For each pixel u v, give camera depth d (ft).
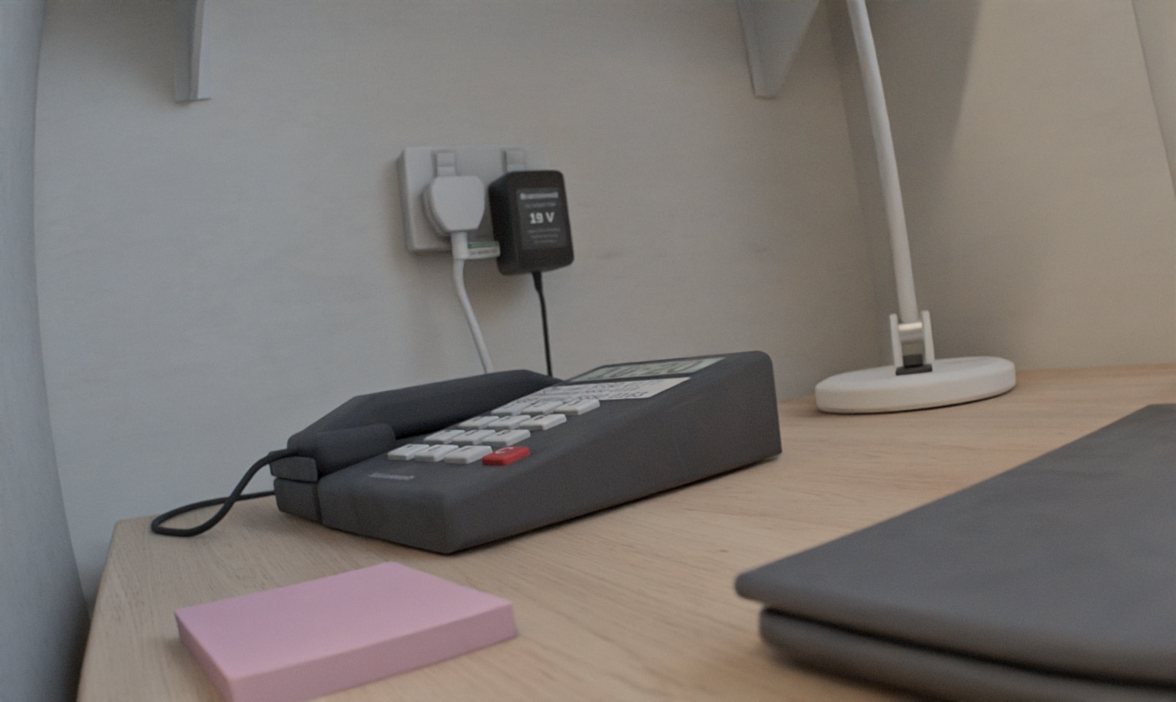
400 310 2.100
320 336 2.003
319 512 1.357
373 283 2.069
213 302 1.882
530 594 0.852
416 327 2.118
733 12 2.631
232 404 1.897
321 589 0.822
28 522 1.131
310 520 1.432
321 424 1.457
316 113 2.007
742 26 2.646
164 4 1.814
